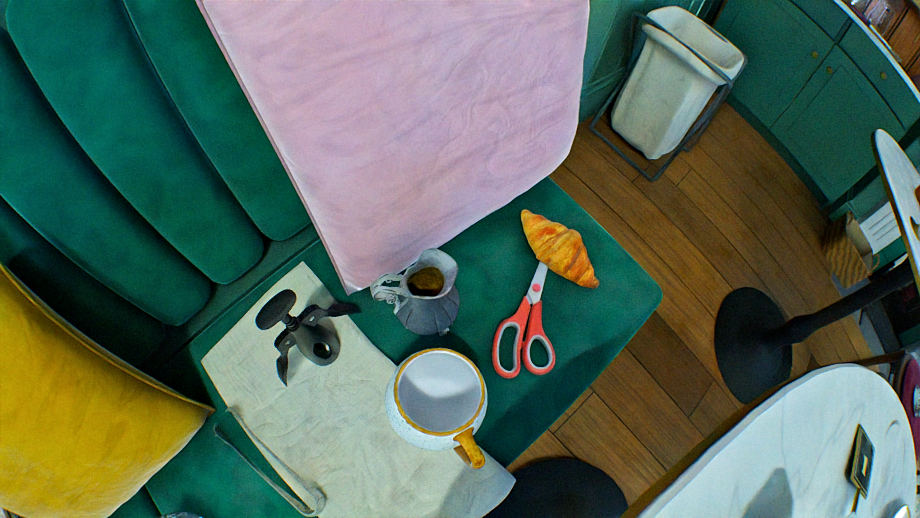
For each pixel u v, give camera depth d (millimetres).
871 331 1010
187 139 278
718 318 968
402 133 286
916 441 351
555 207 531
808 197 1260
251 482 358
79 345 200
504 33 271
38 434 136
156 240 320
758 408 163
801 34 833
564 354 450
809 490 137
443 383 420
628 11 840
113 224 250
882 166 319
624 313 475
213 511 333
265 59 194
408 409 400
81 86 144
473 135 340
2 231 129
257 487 357
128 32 159
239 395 397
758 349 892
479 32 260
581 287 486
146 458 272
